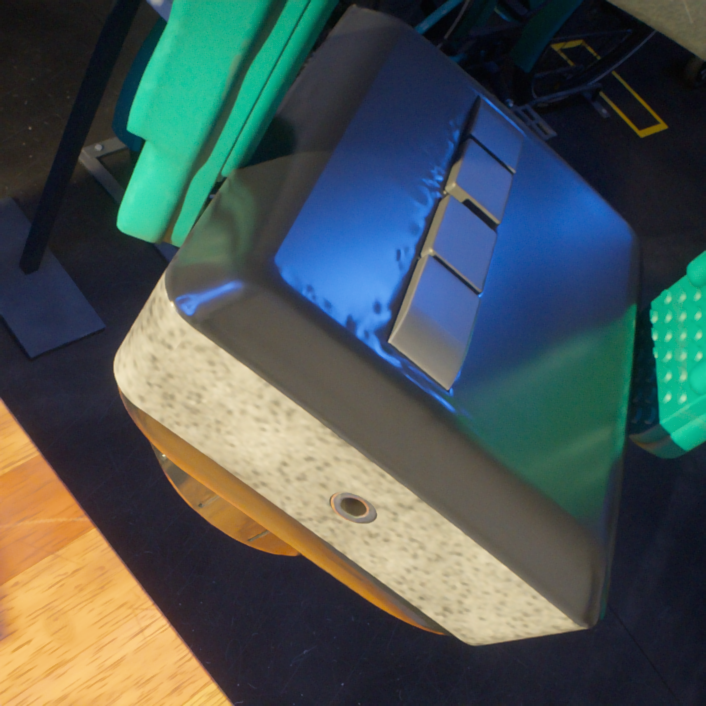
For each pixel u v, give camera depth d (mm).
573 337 147
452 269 133
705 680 1732
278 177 125
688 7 74
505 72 2355
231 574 1450
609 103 2518
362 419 121
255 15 100
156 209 138
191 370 122
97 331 1522
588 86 2325
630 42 2303
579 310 151
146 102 118
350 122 136
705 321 150
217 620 1413
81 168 1662
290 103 139
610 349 152
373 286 125
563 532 130
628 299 162
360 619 1500
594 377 146
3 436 445
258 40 105
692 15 75
